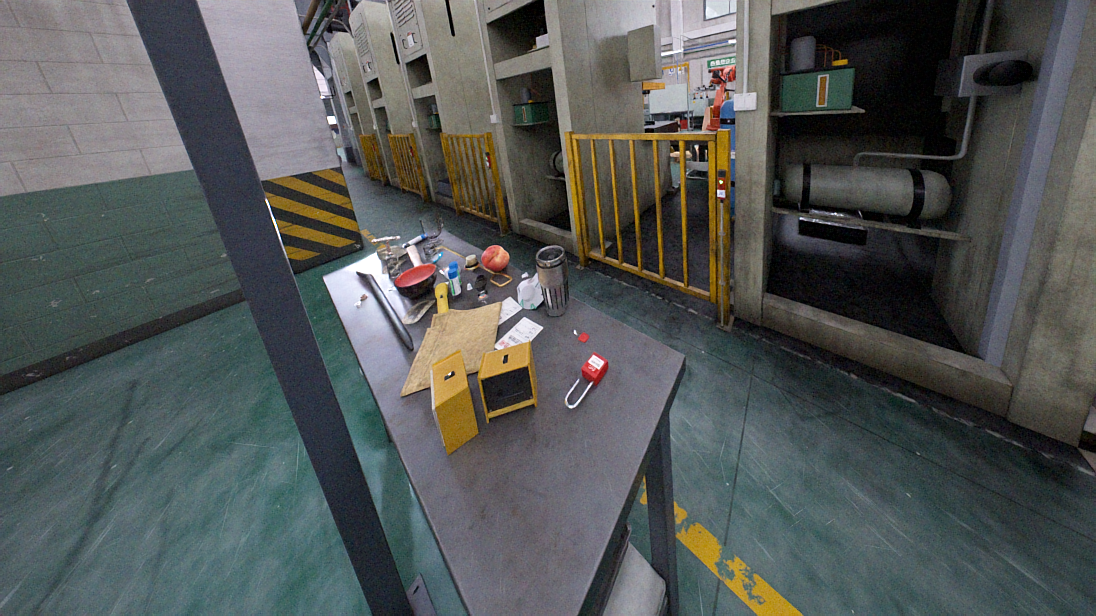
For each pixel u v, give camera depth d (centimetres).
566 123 220.6
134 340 190.3
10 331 159.7
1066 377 94.7
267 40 241.8
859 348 130.9
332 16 246.1
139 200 189.6
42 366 167.0
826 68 125.8
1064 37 86.9
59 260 169.6
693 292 169.7
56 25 166.1
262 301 49.1
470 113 388.8
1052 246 91.1
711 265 158.3
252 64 235.7
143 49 188.4
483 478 41.3
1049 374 96.8
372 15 476.6
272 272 49.9
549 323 69.8
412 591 78.9
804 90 133.2
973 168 133.3
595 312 72.1
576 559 33.1
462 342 65.1
